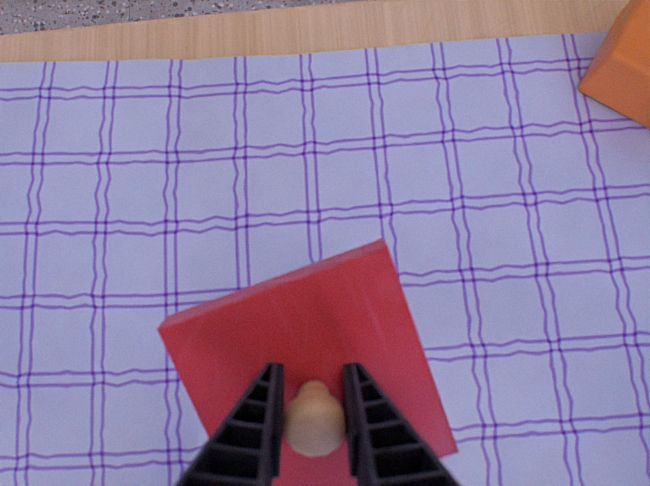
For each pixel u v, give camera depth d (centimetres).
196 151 25.1
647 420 21.8
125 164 25.0
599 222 23.7
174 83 25.8
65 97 26.0
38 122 25.7
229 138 25.1
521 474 21.5
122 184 24.8
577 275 23.2
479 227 23.8
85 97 25.9
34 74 26.3
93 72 26.2
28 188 25.0
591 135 24.6
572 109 24.9
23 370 23.1
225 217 24.3
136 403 22.7
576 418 21.9
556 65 25.4
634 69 21.7
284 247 24.0
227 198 24.5
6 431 22.6
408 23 26.3
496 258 23.5
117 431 22.4
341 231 24.0
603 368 22.3
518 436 21.9
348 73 25.7
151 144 25.1
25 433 22.6
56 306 23.7
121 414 22.6
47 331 23.5
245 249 24.0
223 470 11.5
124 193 24.7
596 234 23.6
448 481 10.5
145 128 25.3
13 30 108.5
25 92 26.1
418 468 11.7
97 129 25.5
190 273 23.8
